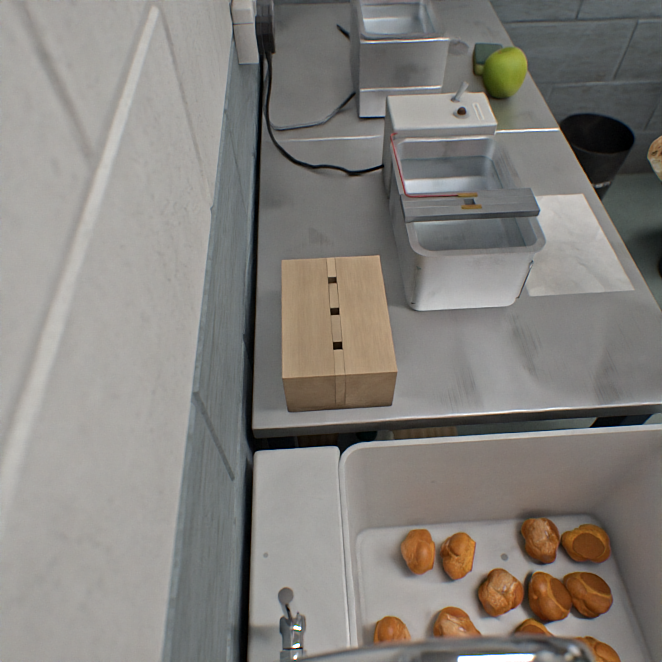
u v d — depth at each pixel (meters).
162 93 0.406
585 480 0.840
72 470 0.229
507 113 1.146
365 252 0.896
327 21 1.415
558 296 0.836
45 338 0.220
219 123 0.663
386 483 0.800
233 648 0.562
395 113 0.880
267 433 0.717
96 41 0.283
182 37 0.484
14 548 0.184
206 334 0.515
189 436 0.438
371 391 0.684
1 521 0.178
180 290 0.427
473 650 0.261
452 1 1.484
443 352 0.773
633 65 1.997
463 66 1.268
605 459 0.784
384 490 0.820
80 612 0.229
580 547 0.882
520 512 0.931
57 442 0.217
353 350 0.668
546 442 0.730
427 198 0.761
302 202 0.974
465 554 0.866
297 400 0.690
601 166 1.988
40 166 0.216
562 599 0.833
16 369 0.191
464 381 0.744
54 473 0.214
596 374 0.750
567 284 0.850
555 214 0.950
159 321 0.366
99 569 0.250
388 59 1.030
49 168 0.223
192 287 0.469
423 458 0.743
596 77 2.026
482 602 0.851
